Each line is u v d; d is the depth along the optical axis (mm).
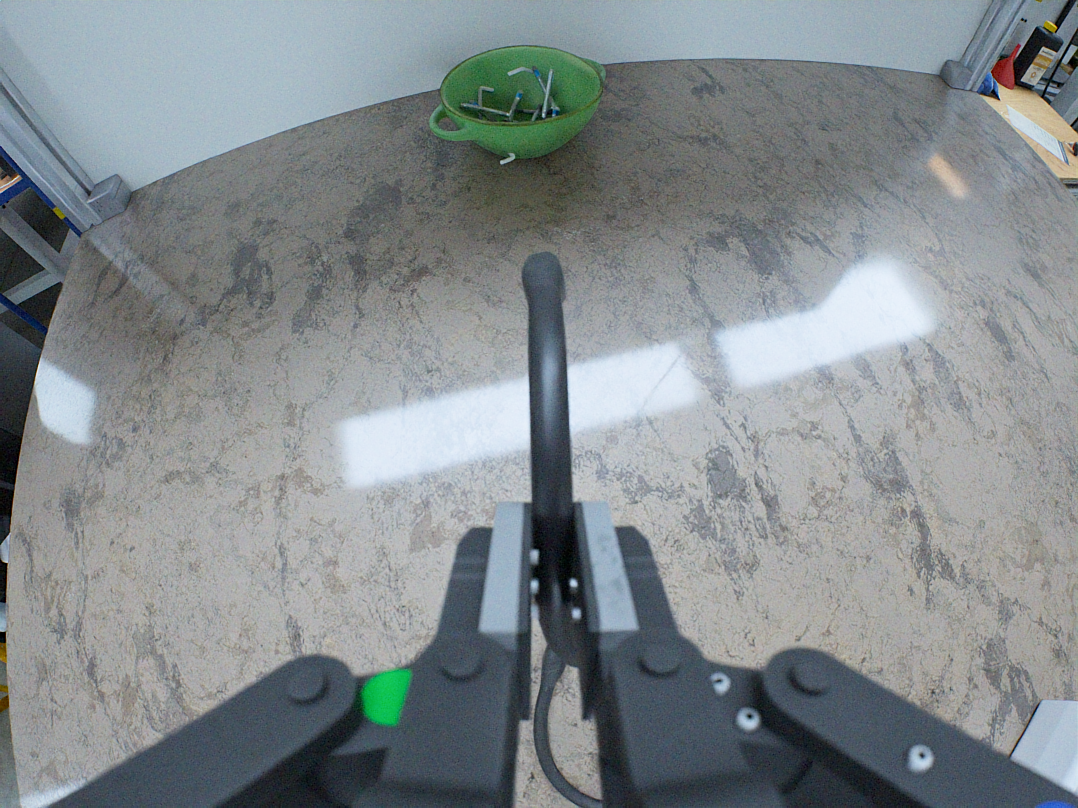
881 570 260
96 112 352
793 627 250
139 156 423
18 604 250
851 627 247
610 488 294
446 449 307
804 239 379
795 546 272
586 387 323
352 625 260
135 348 353
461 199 405
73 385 339
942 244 381
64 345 360
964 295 354
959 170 439
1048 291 358
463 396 323
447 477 299
